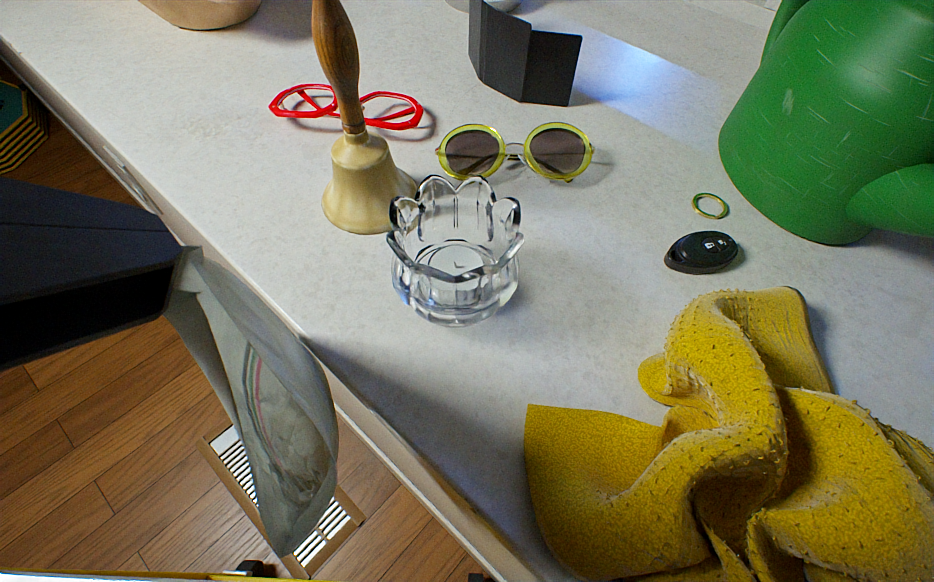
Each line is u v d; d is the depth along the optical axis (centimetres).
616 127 44.4
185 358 92.6
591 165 41.0
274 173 38.8
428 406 27.6
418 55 50.6
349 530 75.8
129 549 73.4
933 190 27.9
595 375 29.2
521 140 42.7
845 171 31.6
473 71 49.2
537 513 23.4
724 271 34.6
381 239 35.0
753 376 22.0
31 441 82.3
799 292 30.5
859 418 21.3
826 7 31.8
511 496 24.9
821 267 35.2
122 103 43.4
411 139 42.1
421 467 48.6
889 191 30.1
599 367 29.6
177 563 72.5
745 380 22.1
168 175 38.1
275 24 53.3
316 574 72.3
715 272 34.5
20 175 120.4
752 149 37.2
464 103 45.7
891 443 22.4
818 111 31.4
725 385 22.9
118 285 14.0
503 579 65.6
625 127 44.5
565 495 22.9
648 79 49.7
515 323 31.2
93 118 41.9
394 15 55.7
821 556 19.3
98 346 93.4
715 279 34.1
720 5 58.9
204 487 78.9
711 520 22.8
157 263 13.0
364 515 77.4
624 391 28.7
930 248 36.7
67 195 13.4
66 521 75.3
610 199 38.6
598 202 38.3
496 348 30.1
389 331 30.5
